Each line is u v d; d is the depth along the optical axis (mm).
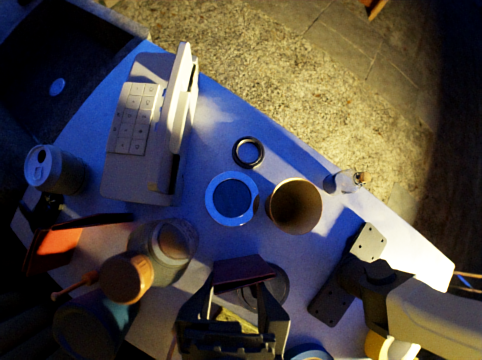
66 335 143
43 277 296
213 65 1321
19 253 280
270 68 1404
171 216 310
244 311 302
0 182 237
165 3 1361
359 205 376
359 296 273
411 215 1405
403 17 1989
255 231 330
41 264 187
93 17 422
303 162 369
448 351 105
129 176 245
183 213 314
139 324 264
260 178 348
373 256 350
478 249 1558
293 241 339
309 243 343
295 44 1510
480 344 78
